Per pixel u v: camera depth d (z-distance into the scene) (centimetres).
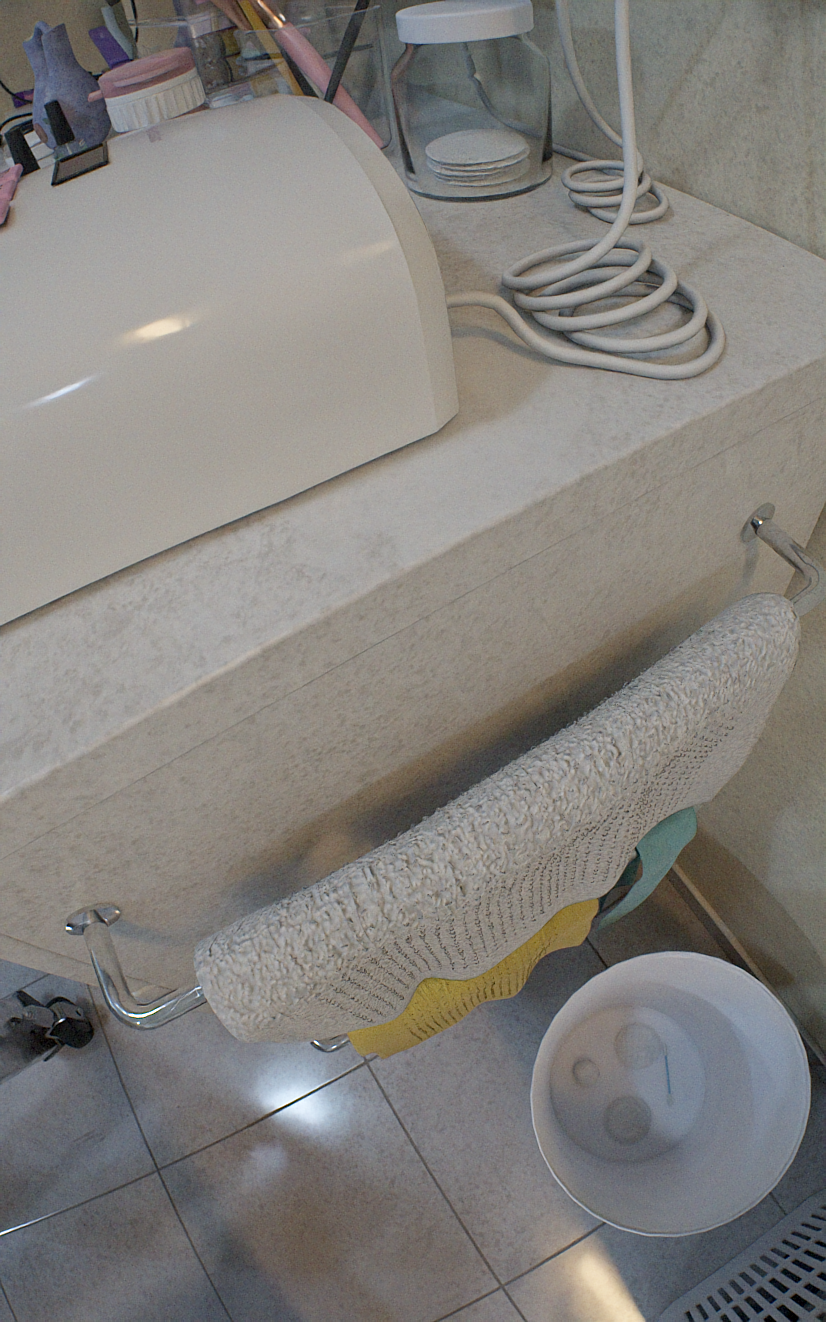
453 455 20.4
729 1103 60.7
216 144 16.8
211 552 19.4
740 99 24.7
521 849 23.1
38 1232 64.2
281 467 18.7
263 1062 76.6
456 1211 64.8
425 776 29.5
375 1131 70.9
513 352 23.2
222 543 19.5
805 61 20.8
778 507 30.2
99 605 18.8
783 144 24.4
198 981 20.3
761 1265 50.6
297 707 20.9
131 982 29.7
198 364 15.6
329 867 31.2
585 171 32.9
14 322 14.4
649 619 30.7
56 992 83.2
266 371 16.4
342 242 15.8
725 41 23.2
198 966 20.6
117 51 73.2
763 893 62.6
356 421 18.8
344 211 15.8
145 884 23.5
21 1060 65.0
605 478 20.0
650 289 24.1
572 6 28.7
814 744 45.1
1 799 15.7
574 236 28.1
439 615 21.5
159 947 28.0
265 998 20.8
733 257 26.1
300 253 15.5
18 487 15.6
